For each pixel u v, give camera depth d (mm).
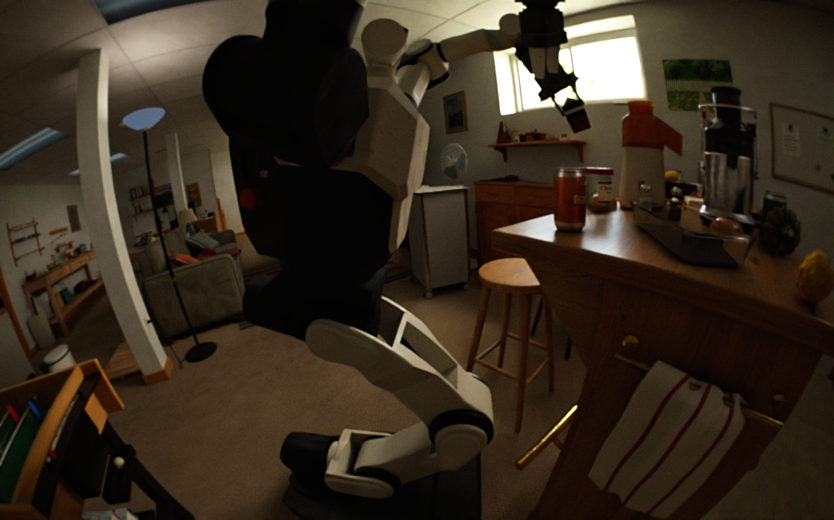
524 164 2484
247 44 196
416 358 527
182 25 1045
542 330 1818
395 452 680
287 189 376
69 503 172
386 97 313
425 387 550
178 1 804
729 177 404
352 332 495
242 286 2470
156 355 1474
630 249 388
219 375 1615
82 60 693
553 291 552
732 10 506
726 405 204
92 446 320
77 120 831
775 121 620
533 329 1771
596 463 402
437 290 2612
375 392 1461
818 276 105
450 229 2325
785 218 235
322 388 1509
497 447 1049
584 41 1714
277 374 1636
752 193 375
